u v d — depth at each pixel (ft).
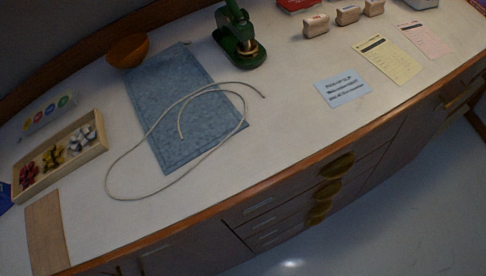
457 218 3.563
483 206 3.511
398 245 3.606
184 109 1.722
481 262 2.994
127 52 2.103
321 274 3.617
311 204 2.488
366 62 1.745
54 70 2.054
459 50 1.717
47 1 1.588
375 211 3.970
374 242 3.717
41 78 2.025
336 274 3.575
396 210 3.905
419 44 1.786
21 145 1.855
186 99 1.764
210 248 2.136
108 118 1.812
